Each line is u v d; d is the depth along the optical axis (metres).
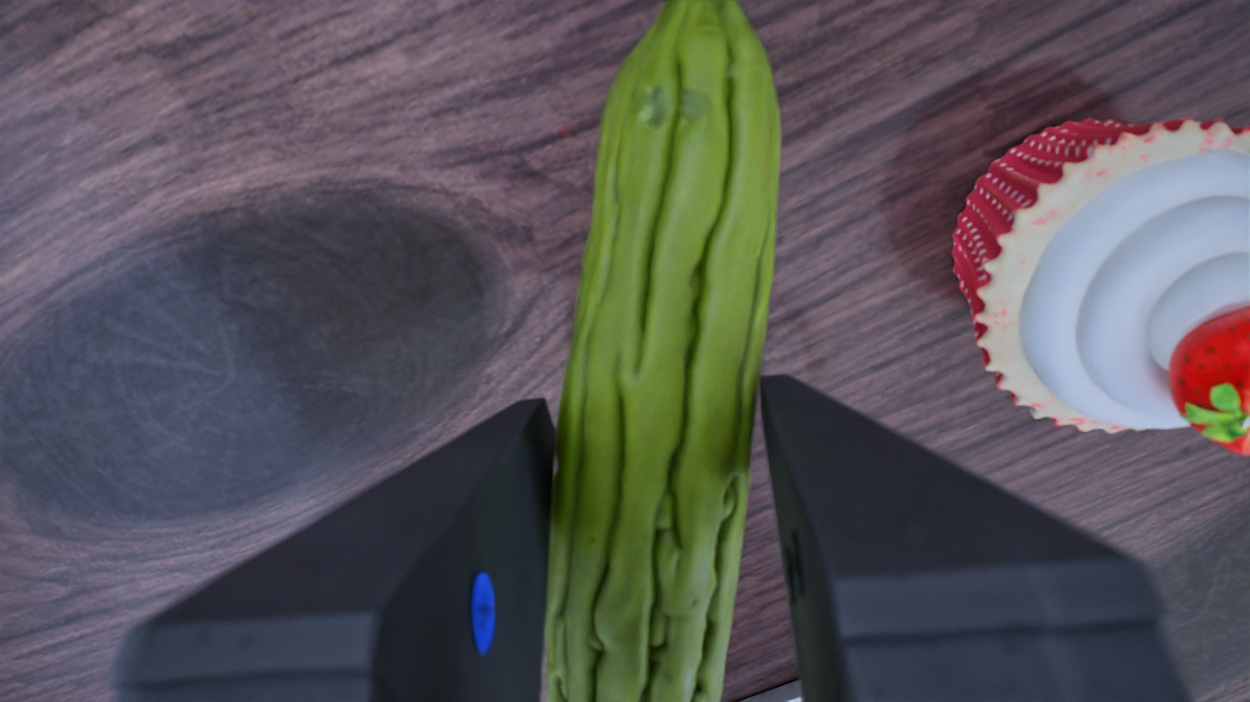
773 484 0.150
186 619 0.084
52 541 0.258
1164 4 0.192
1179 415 0.156
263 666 0.078
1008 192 0.193
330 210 0.213
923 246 0.217
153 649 0.081
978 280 0.187
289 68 0.198
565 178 0.209
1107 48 0.196
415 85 0.199
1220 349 0.149
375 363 0.231
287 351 0.230
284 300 0.223
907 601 0.073
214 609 0.085
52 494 0.250
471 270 0.220
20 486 0.249
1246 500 0.252
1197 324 0.157
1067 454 0.245
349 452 0.244
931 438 0.242
